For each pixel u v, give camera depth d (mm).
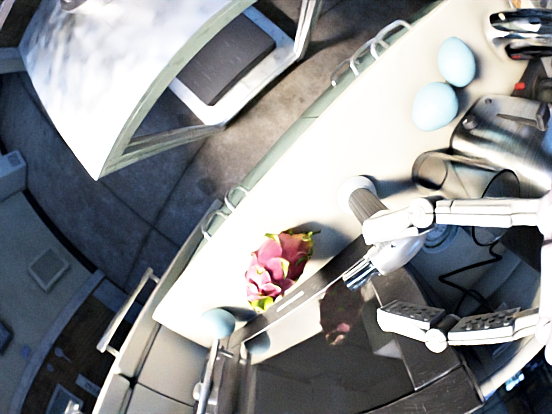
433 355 117
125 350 339
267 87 1020
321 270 327
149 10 174
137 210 1301
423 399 94
